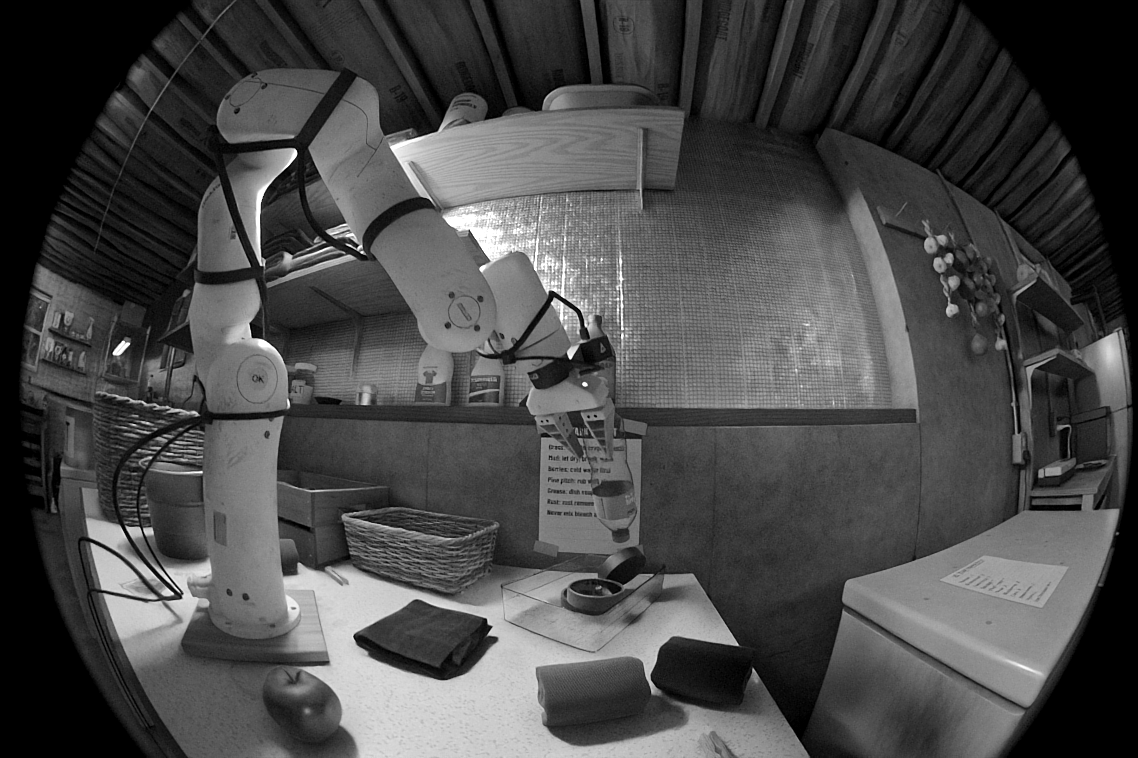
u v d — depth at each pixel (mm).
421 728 170
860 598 425
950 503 534
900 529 558
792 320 787
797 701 519
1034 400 475
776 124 877
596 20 568
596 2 519
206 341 248
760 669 557
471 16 541
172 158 460
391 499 721
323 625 284
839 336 761
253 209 221
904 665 246
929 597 295
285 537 459
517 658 309
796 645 555
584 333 479
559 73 785
